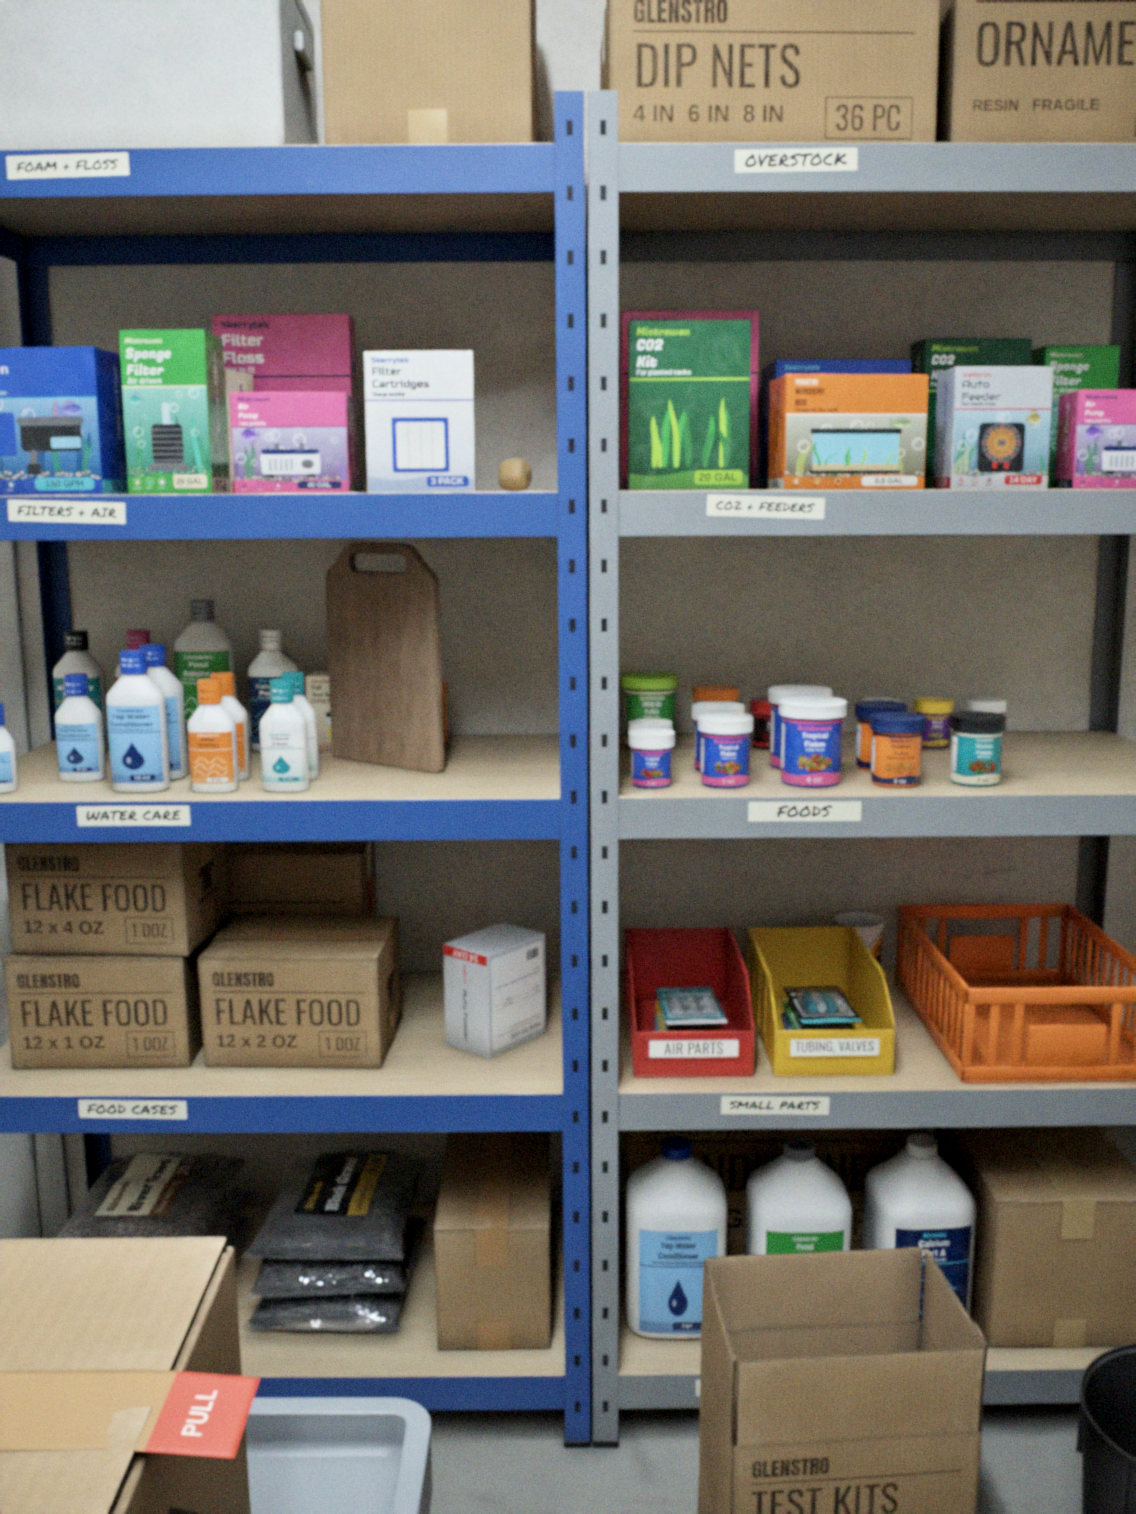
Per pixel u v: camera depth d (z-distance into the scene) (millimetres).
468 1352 2000
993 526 1727
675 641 2255
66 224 2032
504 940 2018
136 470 1765
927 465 1995
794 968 2196
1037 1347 1998
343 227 2079
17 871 1912
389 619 1959
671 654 2259
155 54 1687
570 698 1763
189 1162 2219
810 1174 2015
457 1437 1990
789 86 1702
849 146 1641
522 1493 1876
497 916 2341
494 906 2338
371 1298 2058
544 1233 1970
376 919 2092
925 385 1775
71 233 2101
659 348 1764
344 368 1978
